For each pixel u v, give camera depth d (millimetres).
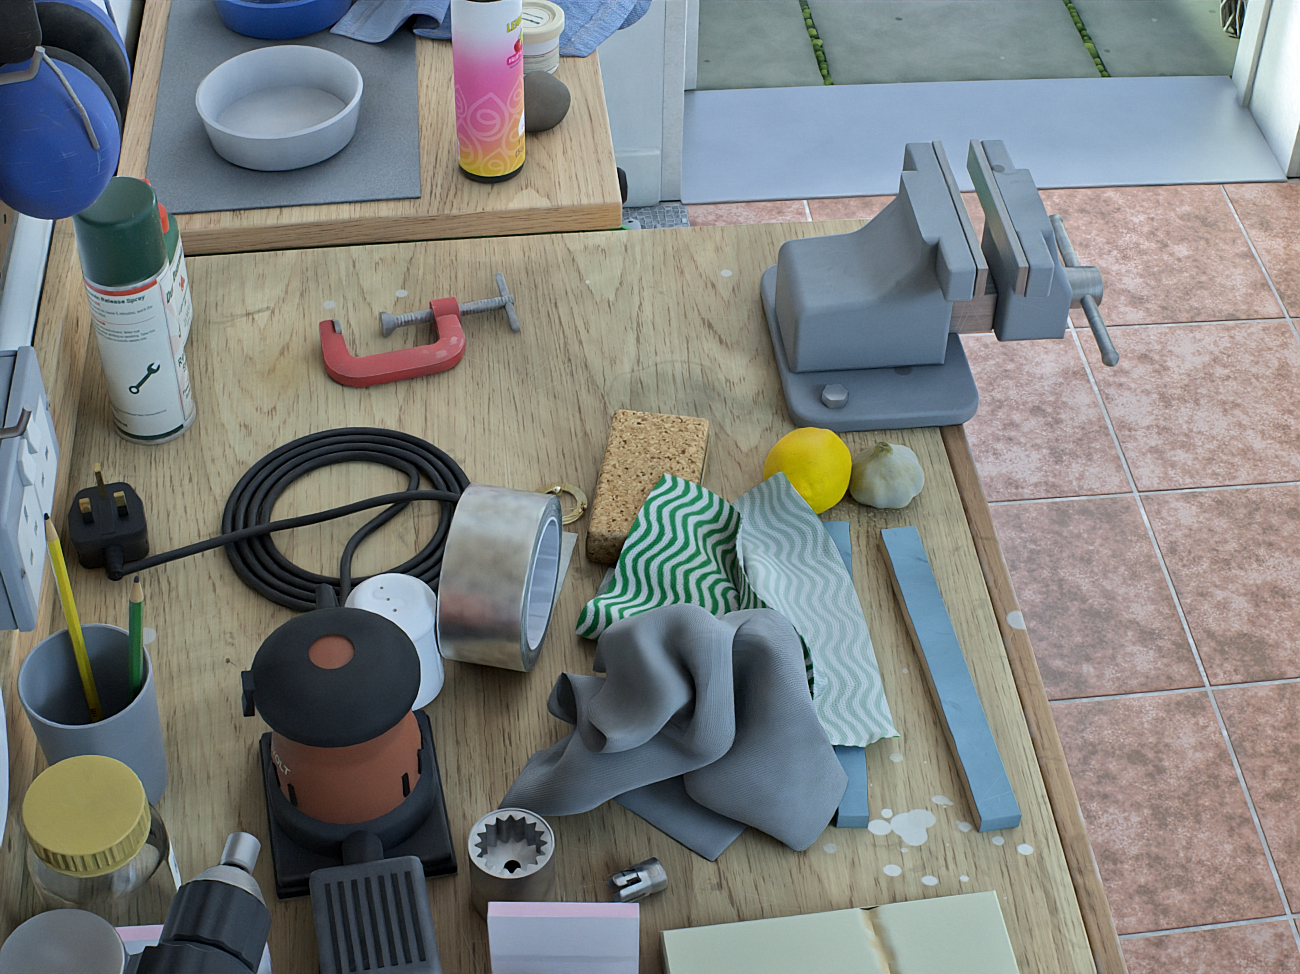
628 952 1030
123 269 1247
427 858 1102
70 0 1087
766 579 1228
